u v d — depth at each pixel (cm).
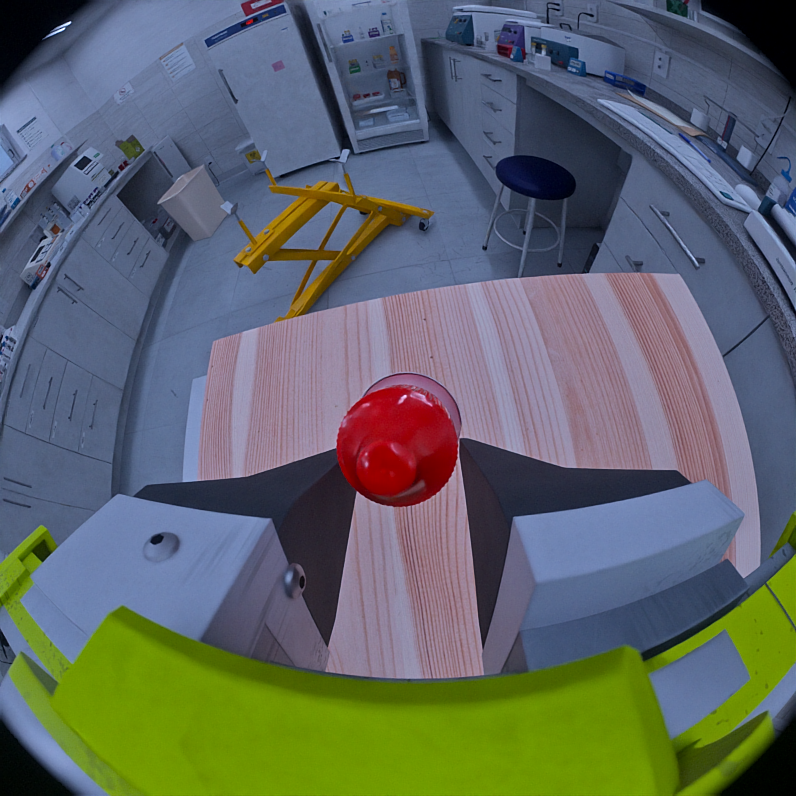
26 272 75.9
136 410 144.3
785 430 19.2
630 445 24.5
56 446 85.8
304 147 176.4
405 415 5.6
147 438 135.5
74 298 98.8
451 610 22.7
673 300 28.4
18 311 83.0
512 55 58.5
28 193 54.0
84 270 103.2
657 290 29.3
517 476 5.3
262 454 30.5
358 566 25.3
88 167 89.2
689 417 23.7
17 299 80.3
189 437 33.4
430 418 5.7
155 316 170.5
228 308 154.1
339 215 132.1
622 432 25.1
